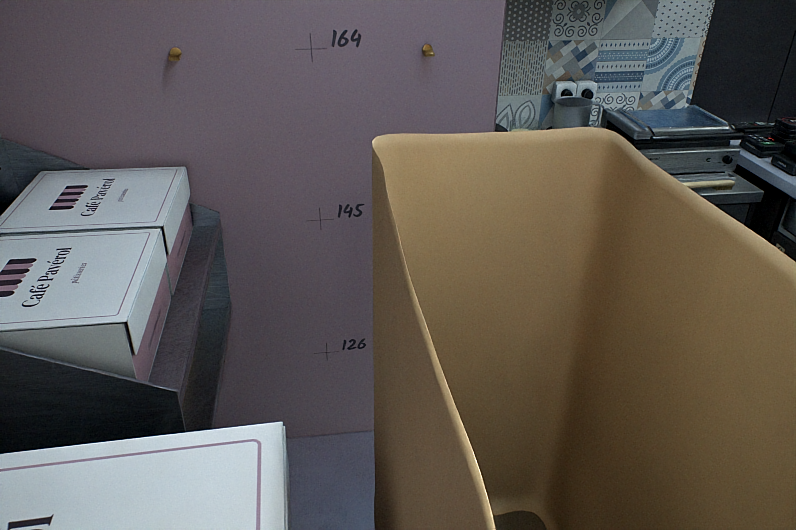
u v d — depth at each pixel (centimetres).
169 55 63.5
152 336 52.1
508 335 30.8
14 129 66.0
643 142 228.8
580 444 30.9
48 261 51.2
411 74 68.6
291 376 86.0
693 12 246.2
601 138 26.4
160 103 66.6
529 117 257.8
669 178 22.0
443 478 13.7
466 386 32.0
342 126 70.3
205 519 26.3
